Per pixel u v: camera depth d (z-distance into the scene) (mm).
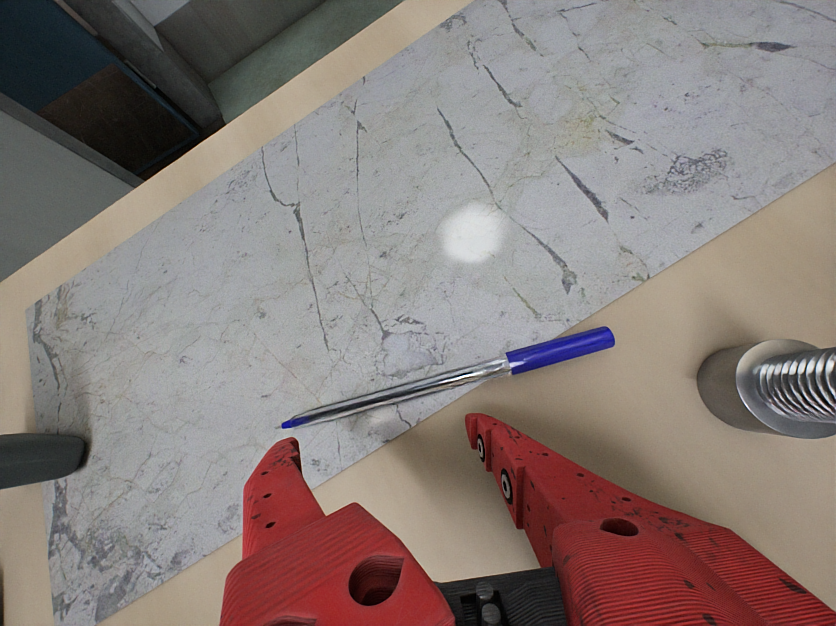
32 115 447
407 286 151
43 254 218
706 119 140
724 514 105
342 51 206
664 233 132
